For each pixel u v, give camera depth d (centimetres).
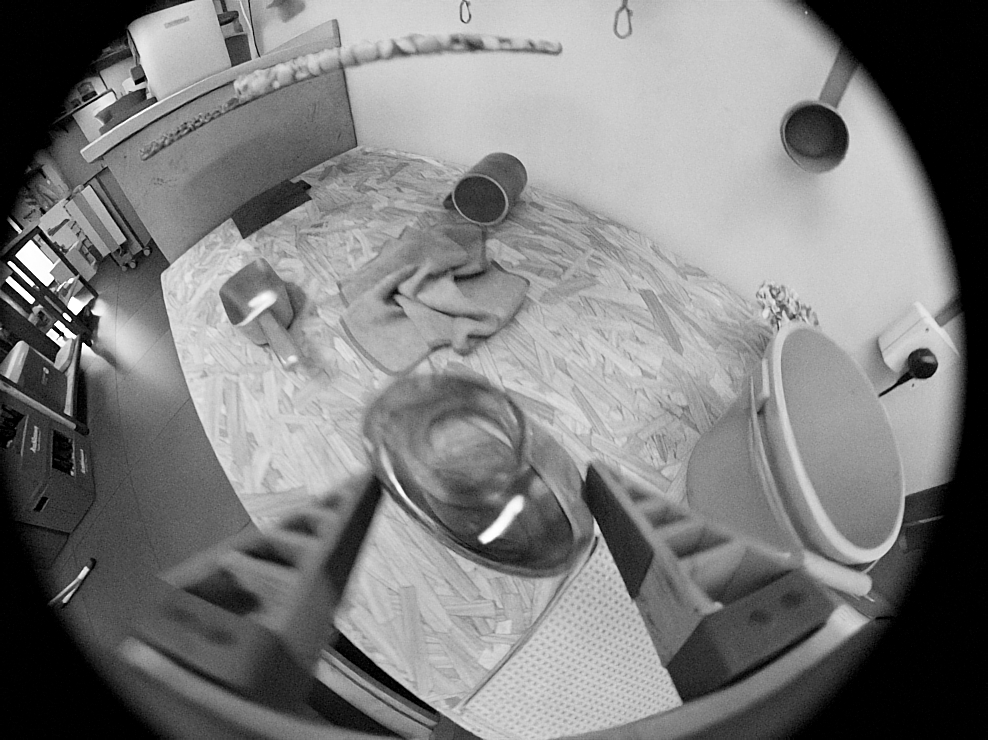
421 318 30.4
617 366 29.5
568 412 27.0
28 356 50.8
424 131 54.0
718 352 30.4
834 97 9.3
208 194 45.2
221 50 27.3
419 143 57.4
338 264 38.3
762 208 25.8
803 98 13.0
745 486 14.2
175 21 16.5
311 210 47.7
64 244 131.0
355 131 65.4
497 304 32.0
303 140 55.9
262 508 22.0
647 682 13.4
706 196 31.0
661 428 25.9
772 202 24.2
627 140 33.2
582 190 44.3
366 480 8.7
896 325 16.2
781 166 20.3
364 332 31.3
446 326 31.0
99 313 126.8
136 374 95.4
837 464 14.0
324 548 5.5
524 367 29.5
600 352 30.4
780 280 29.5
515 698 13.8
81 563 44.4
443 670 15.7
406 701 38.9
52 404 59.8
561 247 39.4
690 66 19.6
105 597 41.3
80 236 155.2
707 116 23.1
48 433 48.7
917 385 14.1
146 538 58.5
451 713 13.5
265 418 26.6
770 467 12.0
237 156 45.4
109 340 109.6
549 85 33.2
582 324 32.3
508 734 12.0
